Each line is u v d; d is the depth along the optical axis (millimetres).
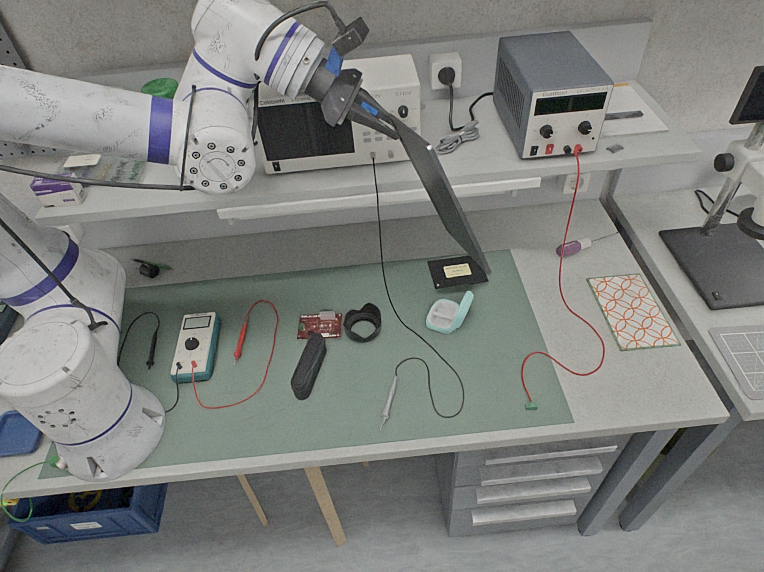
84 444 905
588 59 956
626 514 1631
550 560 1639
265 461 981
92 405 864
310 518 1774
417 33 1115
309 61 719
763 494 1736
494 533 1705
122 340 1205
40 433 1040
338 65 736
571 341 1127
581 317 1166
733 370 1050
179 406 1073
